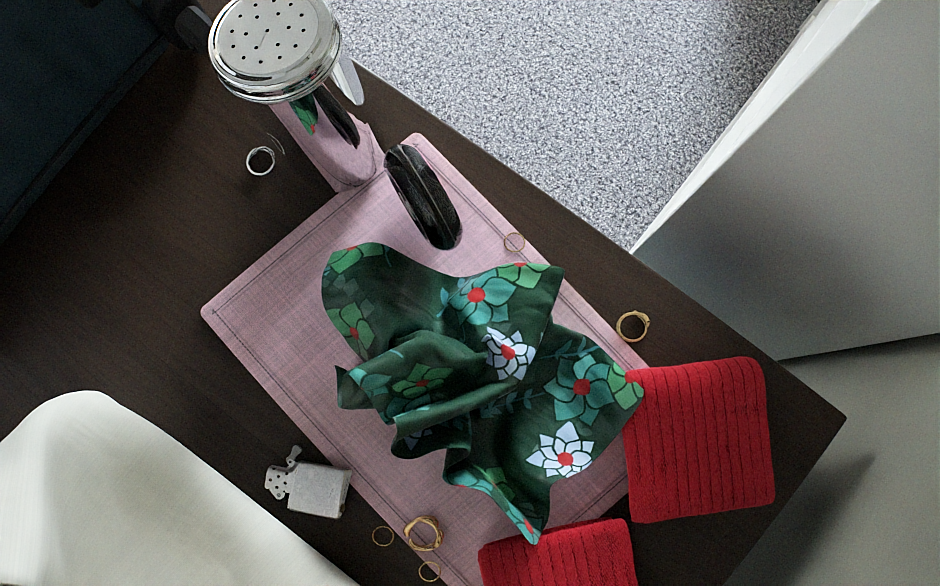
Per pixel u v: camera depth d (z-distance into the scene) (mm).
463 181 556
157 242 555
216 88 572
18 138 476
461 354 472
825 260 607
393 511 523
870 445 581
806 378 836
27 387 539
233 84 386
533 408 522
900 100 375
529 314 494
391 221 552
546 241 554
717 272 809
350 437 531
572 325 541
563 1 1373
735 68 1354
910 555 421
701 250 785
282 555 472
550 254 552
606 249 553
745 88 1348
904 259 514
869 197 480
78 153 565
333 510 513
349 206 554
